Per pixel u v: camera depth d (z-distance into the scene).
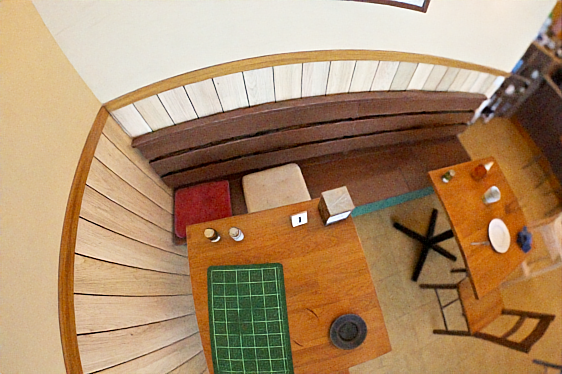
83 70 0.436
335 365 0.574
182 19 0.460
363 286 0.707
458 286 0.931
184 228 1.050
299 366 0.574
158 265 0.851
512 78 1.557
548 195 1.722
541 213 1.598
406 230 1.515
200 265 0.730
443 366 1.027
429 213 1.618
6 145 0.189
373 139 1.225
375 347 0.600
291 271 0.733
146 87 0.610
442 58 0.770
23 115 0.234
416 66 0.832
